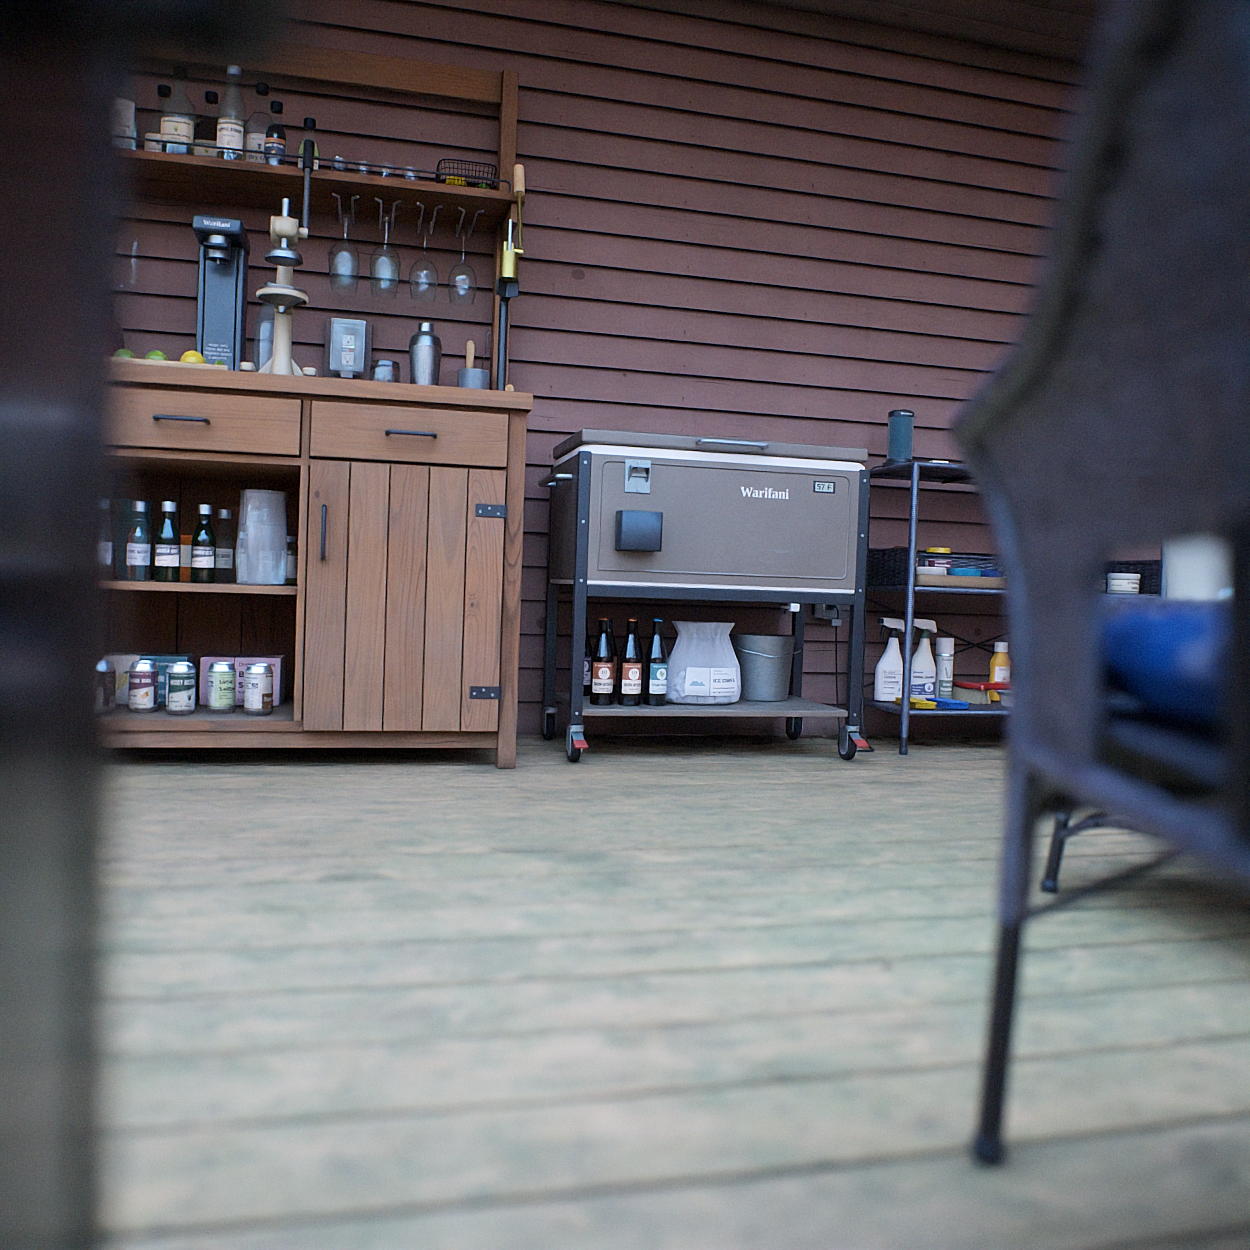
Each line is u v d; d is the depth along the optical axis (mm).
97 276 297
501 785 2400
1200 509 487
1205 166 451
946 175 3475
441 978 1224
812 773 2702
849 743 2900
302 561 2479
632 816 2125
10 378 227
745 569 2808
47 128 246
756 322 3343
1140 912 1573
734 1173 834
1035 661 820
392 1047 1037
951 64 3477
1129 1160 867
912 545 3044
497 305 3031
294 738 2499
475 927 1410
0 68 213
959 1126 917
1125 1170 851
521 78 3131
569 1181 813
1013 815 836
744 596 2810
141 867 1628
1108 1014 1178
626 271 3239
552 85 3152
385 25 3031
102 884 312
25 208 233
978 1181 831
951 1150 880
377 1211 767
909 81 3428
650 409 3272
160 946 1288
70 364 274
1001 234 3537
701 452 2778
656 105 3229
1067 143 503
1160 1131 916
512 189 3029
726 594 2798
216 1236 726
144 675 2513
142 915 1405
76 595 287
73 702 287
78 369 281
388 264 3062
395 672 2521
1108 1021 1158
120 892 1498
